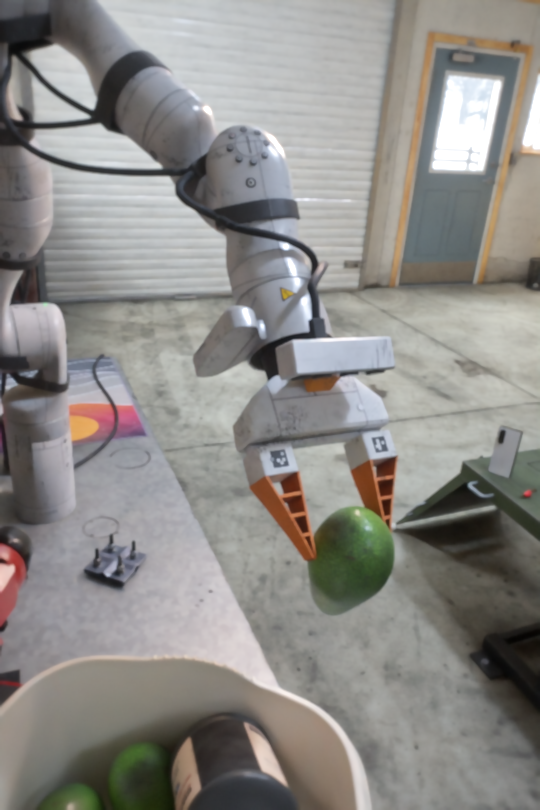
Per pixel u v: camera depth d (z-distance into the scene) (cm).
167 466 115.3
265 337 50.0
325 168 532.3
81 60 62.6
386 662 193.6
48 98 437.2
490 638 197.1
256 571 227.1
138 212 489.8
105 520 99.5
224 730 51.8
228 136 53.5
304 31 482.2
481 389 395.7
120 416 131.6
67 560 90.4
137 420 130.5
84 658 56.1
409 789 157.6
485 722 176.7
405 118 546.0
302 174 526.7
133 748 54.6
